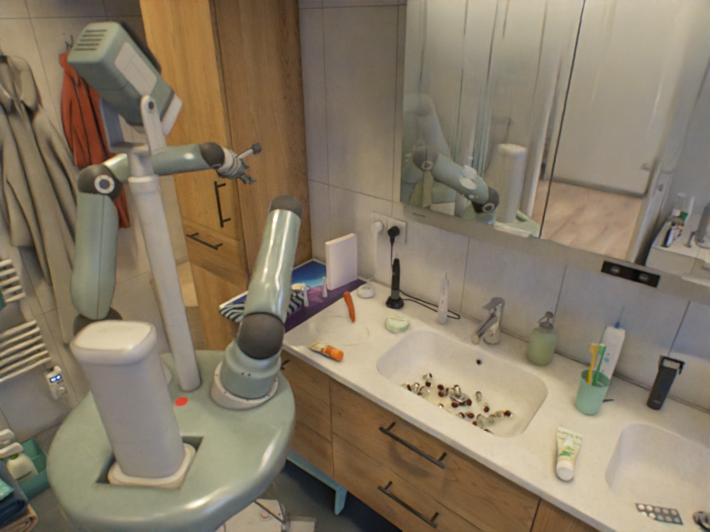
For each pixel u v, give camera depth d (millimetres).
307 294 1715
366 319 1569
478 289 1506
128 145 869
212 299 1975
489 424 1292
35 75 1792
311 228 1934
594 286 1255
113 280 1067
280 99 1611
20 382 2094
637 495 1094
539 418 1169
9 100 1660
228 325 1686
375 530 1793
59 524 1814
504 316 1479
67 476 921
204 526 876
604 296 1247
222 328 2016
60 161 1898
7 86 1699
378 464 1388
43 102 1841
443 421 1165
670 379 1130
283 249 1112
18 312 2002
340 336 1486
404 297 1691
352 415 1380
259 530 1570
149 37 1561
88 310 1033
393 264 1567
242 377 1039
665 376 1132
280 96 1607
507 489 1075
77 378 2304
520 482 1024
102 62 730
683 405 1197
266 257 1097
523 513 1070
